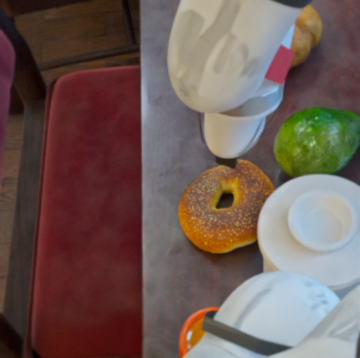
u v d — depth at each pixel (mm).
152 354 716
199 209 760
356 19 914
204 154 830
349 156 761
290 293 422
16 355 1025
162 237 781
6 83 1080
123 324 997
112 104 1174
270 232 665
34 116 1259
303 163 744
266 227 668
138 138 1134
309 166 745
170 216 793
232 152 674
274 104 646
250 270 753
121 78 1202
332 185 684
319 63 883
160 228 786
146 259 769
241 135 661
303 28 859
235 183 784
